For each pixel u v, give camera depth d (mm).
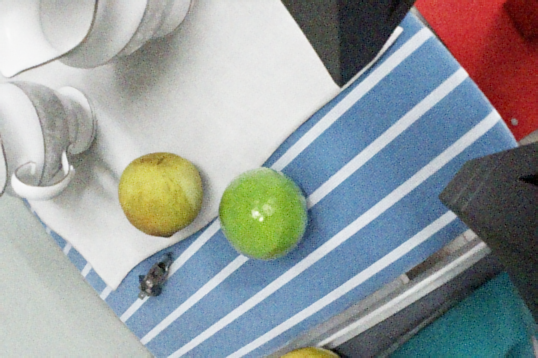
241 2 215
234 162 270
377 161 229
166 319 371
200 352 372
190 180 255
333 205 255
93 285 399
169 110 273
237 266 309
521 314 189
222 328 345
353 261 266
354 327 290
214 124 264
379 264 258
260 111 245
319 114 232
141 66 265
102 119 301
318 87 223
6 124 225
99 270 381
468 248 231
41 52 184
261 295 312
